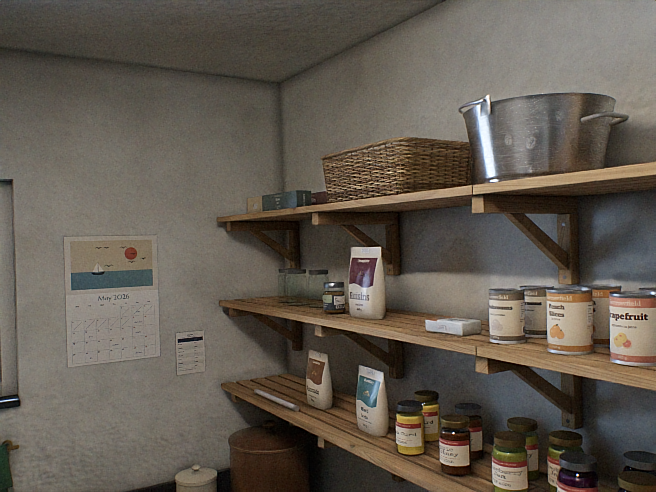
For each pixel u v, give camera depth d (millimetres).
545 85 1334
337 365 2077
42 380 1924
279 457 1998
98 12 1606
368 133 1891
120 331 2049
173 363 2146
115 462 2040
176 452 2150
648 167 849
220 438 2236
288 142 2328
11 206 1935
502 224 1447
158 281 2120
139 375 2083
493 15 1453
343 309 1698
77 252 1979
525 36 1375
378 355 1737
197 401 2191
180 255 2161
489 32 1465
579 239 1272
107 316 2027
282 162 2373
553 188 1035
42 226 1927
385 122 1817
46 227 1933
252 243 2308
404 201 1301
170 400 2139
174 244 2150
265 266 2337
